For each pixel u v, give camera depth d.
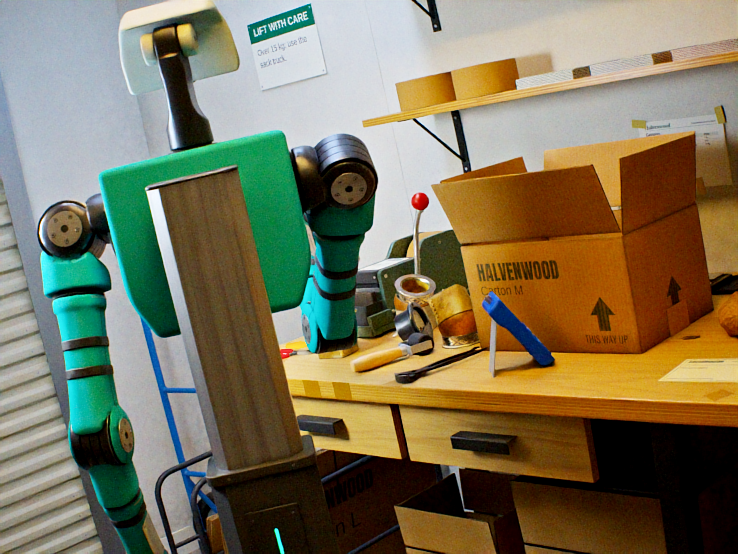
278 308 1.634
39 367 3.333
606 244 1.741
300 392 2.119
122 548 3.558
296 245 1.622
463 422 1.849
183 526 3.732
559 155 2.125
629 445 1.734
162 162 1.588
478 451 1.800
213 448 1.560
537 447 1.737
